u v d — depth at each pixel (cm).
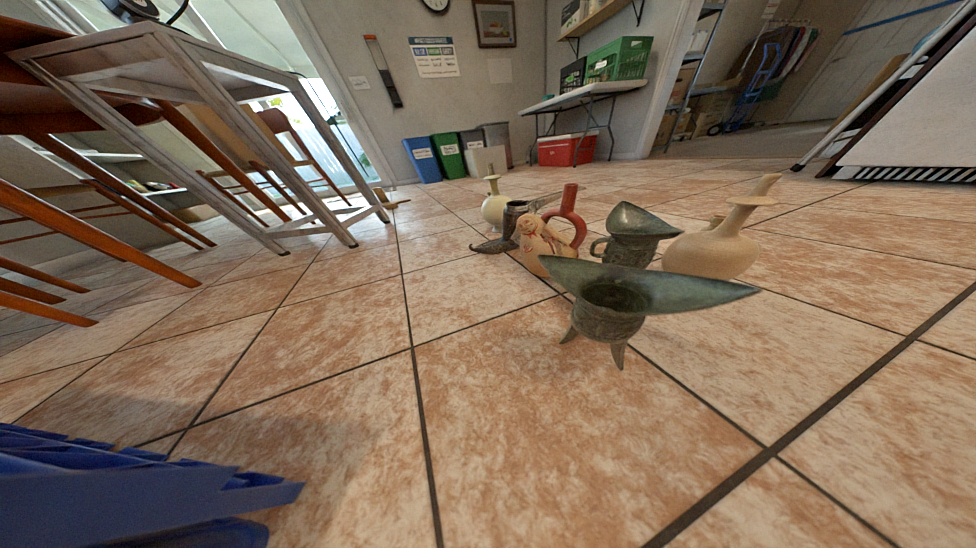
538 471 21.0
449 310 44.3
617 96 197.1
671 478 19.5
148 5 49.3
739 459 20.0
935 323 29.1
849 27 292.2
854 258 42.5
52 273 105.5
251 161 106.5
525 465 21.5
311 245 96.8
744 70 330.6
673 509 17.9
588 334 23.1
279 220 164.7
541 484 20.2
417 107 230.2
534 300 43.7
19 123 73.7
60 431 31.4
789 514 17.0
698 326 33.3
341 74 194.7
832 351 27.5
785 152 146.6
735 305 36.0
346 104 211.8
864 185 76.0
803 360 26.9
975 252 39.7
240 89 71.2
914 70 90.5
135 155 140.3
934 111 60.1
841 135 111.6
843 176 80.9
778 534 16.2
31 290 70.7
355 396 30.3
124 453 23.8
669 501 18.3
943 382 23.1
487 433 24.4
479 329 38.6
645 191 105.1
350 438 25.7
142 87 58.0
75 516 10.0
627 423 23.5
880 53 284.0
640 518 17.7
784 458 19.7
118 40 42.4
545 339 34.8
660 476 19.7
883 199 64.0
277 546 18.9
